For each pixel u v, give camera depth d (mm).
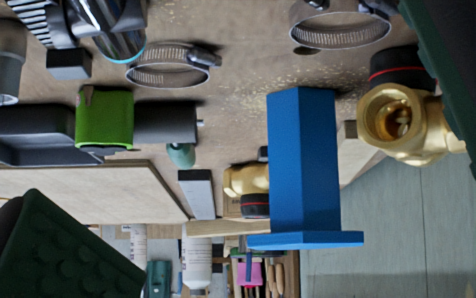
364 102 386
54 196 1031
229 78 467
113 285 91
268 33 380
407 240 770
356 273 1066
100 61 423
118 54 326
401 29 373
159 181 896
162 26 366
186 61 393
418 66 395
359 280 1042
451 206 618
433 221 673
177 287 6880
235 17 355
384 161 880
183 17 354
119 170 787
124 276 93
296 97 486
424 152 396
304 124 481
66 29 284
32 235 83
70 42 291
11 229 82
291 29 340
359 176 1041
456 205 604
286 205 478
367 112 388
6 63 343
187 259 1642
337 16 355
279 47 404
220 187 1036
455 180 606
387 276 864
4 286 75
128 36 311
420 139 385
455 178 606
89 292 86
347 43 369
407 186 770
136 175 828
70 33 291
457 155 600
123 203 1138
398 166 810
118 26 291
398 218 811
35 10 285
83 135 468
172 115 517
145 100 521
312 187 473
